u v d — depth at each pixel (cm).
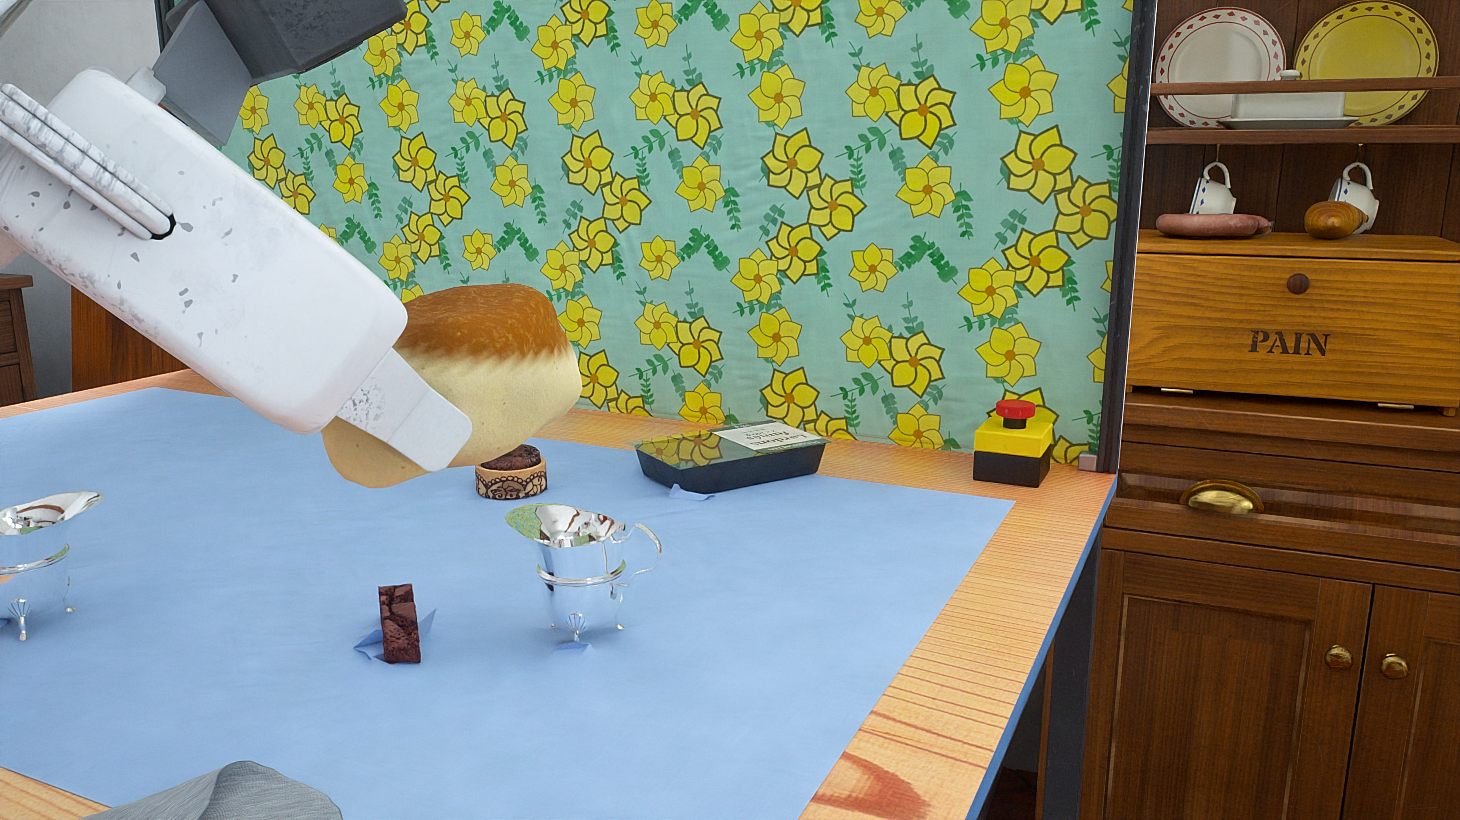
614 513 103.5
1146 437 149.0
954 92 116.8
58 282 304.6
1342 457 140.0
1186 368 147.4
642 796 58.2
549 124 139.1
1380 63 171.0
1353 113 173.0
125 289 19.8
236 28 25.8
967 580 87.5
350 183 155.2
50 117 18.2
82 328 287.8
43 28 286.3
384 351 22.7
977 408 122.9
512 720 65.9
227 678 71.2
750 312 132.5
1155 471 150.0
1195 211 170.4
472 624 79.3
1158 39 183.6
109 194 18.8
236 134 162.6
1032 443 110.6
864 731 64.8
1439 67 169.2
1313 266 139.3
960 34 115.3
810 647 75.6
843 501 107.0
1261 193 182.4
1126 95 107.9
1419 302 136.0
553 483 112.9
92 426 136.6
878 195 122.7
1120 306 112.6
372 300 21.9
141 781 59.6
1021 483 111.9
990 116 115.7
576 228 140.6
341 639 76.9
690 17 127.9
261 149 161.1
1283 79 165.7
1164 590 152.5
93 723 65.7
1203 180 171.4
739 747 62.9
